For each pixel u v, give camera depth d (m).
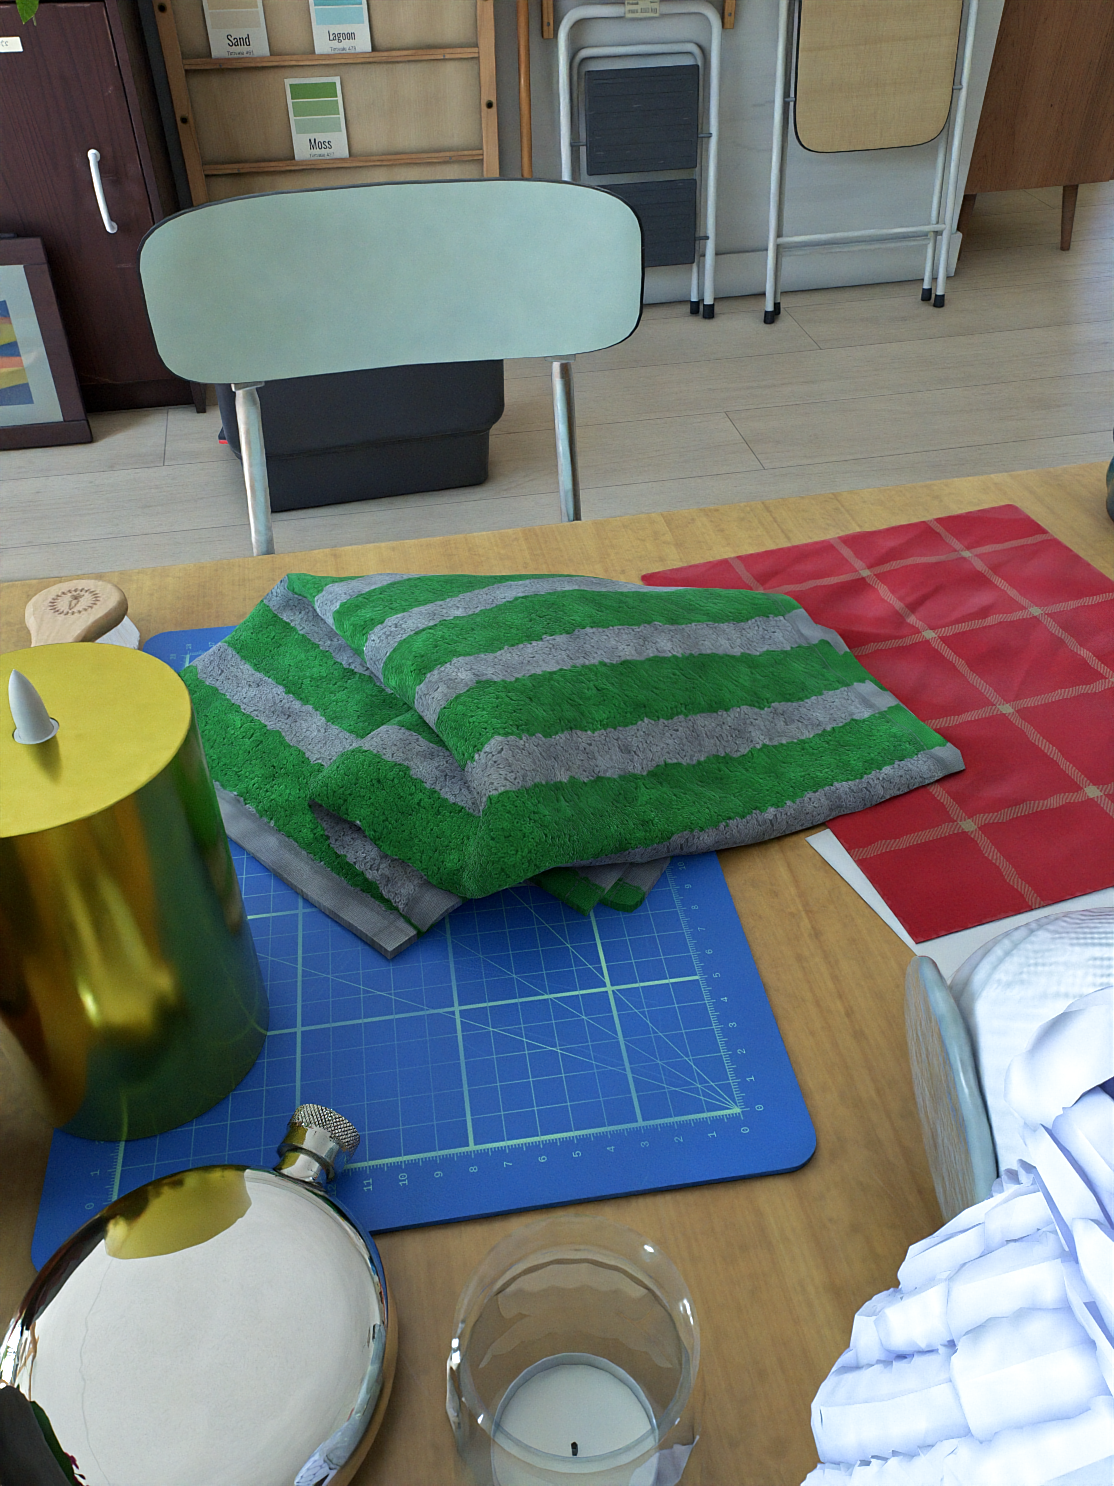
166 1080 0.343
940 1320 0.126
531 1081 0.369
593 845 0.402
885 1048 0.381
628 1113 0.361
